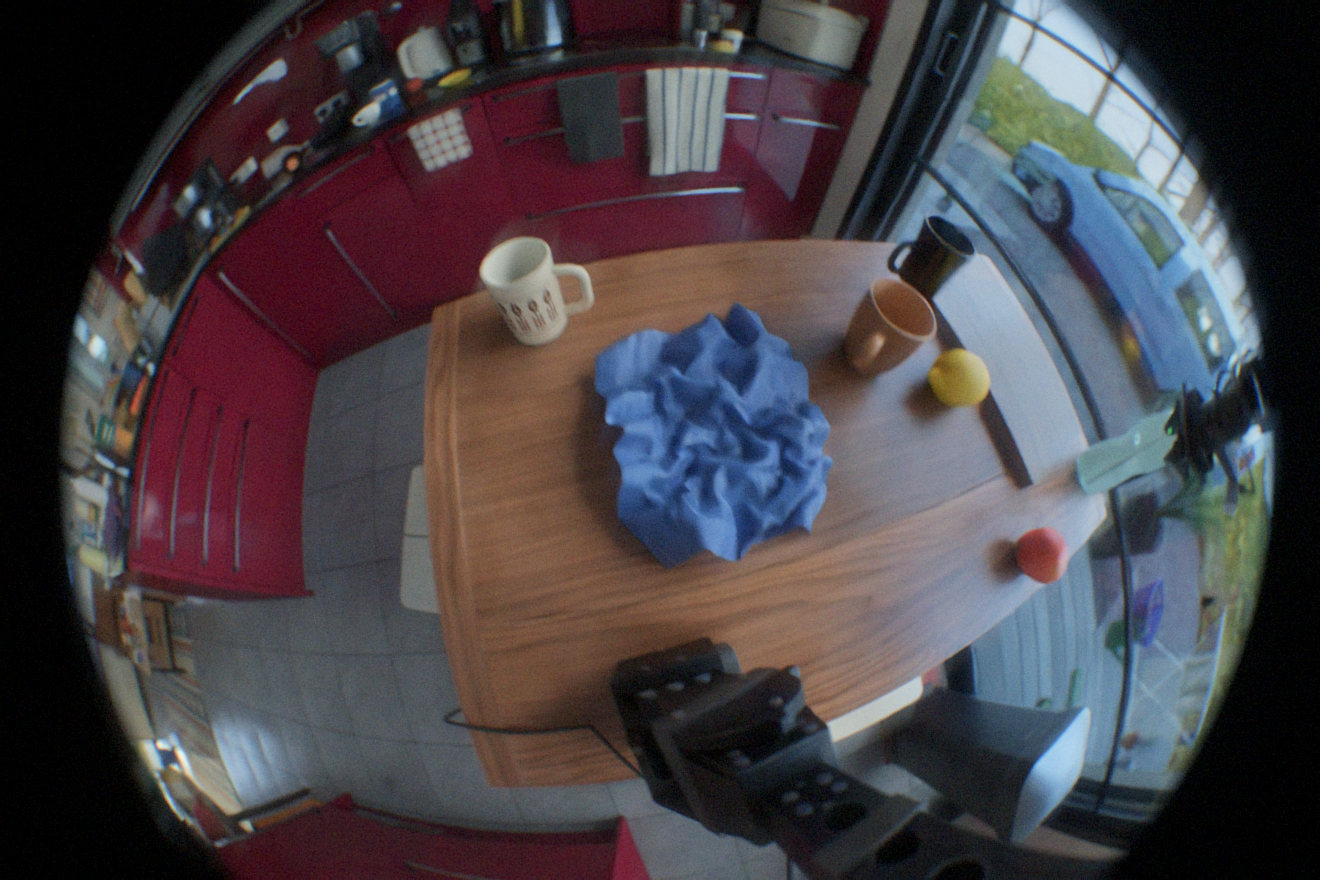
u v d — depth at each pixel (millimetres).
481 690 290
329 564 1012
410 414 1203
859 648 310
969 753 503
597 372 370
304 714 790
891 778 825
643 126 774
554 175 866
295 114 417
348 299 963
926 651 306
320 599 965
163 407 332
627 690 241
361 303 1012
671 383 351
